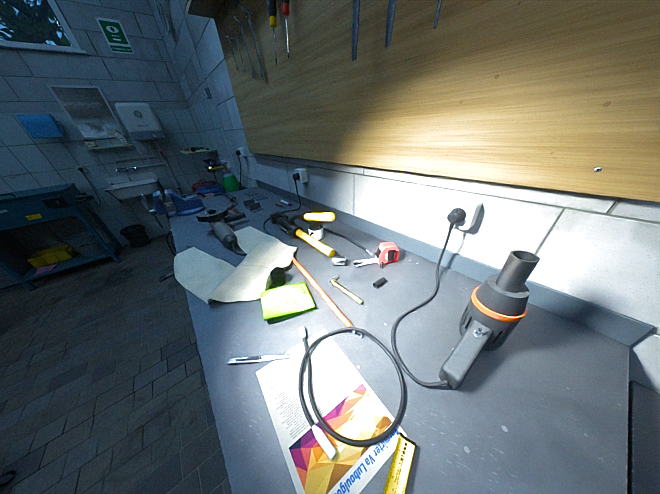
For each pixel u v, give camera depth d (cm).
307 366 39.8
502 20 33.8
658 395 38.2
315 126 81.1
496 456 27.6
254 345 44.6
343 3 53.3
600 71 28.7
